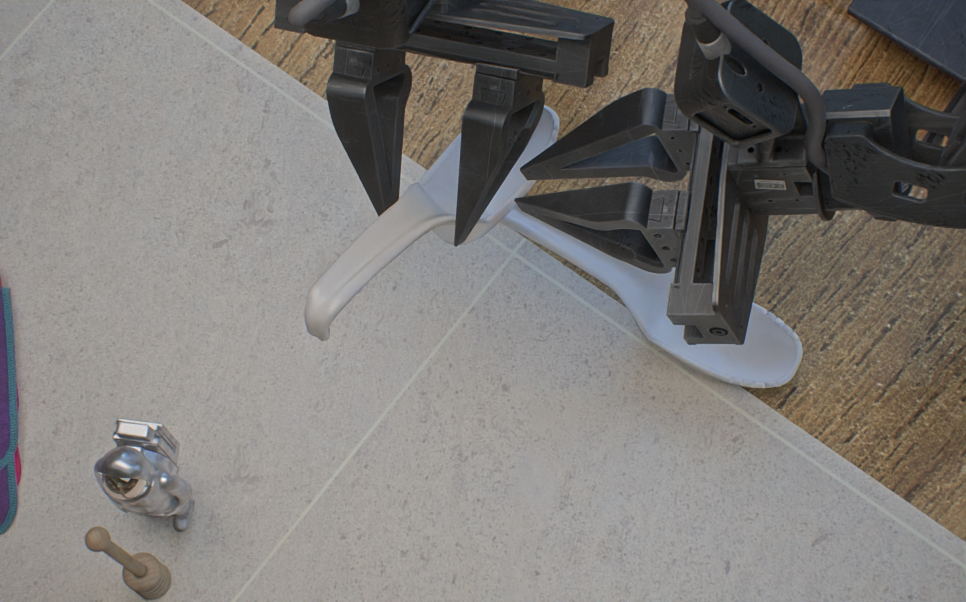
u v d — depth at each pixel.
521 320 1.050
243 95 1.112
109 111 1.116
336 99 0.863
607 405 1.030
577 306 1.050
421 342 1.051
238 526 1.025
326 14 0.727
